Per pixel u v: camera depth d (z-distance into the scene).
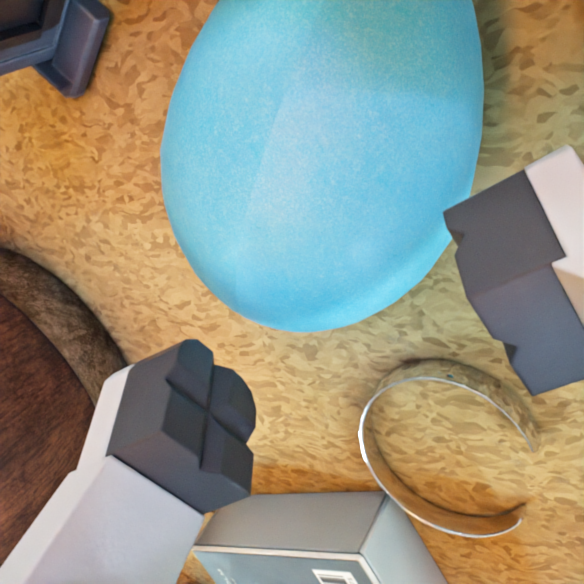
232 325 0.204
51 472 0.206
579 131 0.123
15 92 0.197
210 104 0.096
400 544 0.204
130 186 0.194
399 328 0.171
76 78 0.172
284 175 0.092
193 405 0.080
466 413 0.175
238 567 0.230
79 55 0.166
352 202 0.093
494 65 0.124
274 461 0.233
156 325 0.225
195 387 0.083
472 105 0.099
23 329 0.214
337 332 0.183
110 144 0.189
